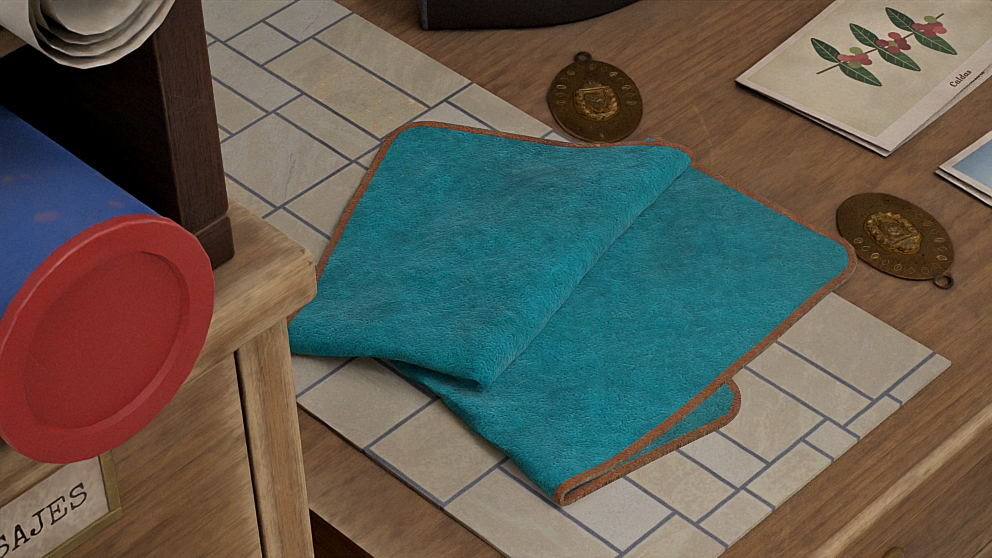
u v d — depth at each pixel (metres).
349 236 1.151
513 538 1.009
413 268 1.120
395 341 1.073
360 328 1.084
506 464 1.041
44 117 0.768
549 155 1.192
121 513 0.763
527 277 1.104
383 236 1.148
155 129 0.717
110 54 0.643
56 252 0.627
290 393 0.802
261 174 1.194
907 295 1.117
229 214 0.777
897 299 1.115
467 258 1.121
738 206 1.164
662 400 1.061
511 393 1.067
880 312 1.109
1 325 0.625
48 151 0.667
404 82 1.246
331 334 1.086
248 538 0.822
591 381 1.071
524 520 1.017
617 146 1.188
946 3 1.281
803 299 1.110
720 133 1.211
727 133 1.210
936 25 1.268
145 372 0.673
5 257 0.632
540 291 1.097
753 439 1.048
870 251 1.138
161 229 0.647
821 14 1.279
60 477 0.735
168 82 0.702
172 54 0.698
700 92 1.236
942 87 1.229
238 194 1.183
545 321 1.092
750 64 1.252
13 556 0.737
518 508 1.022
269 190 1.184
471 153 1.197
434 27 1.279
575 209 1.139
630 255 1.135
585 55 1.262
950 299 1.114
